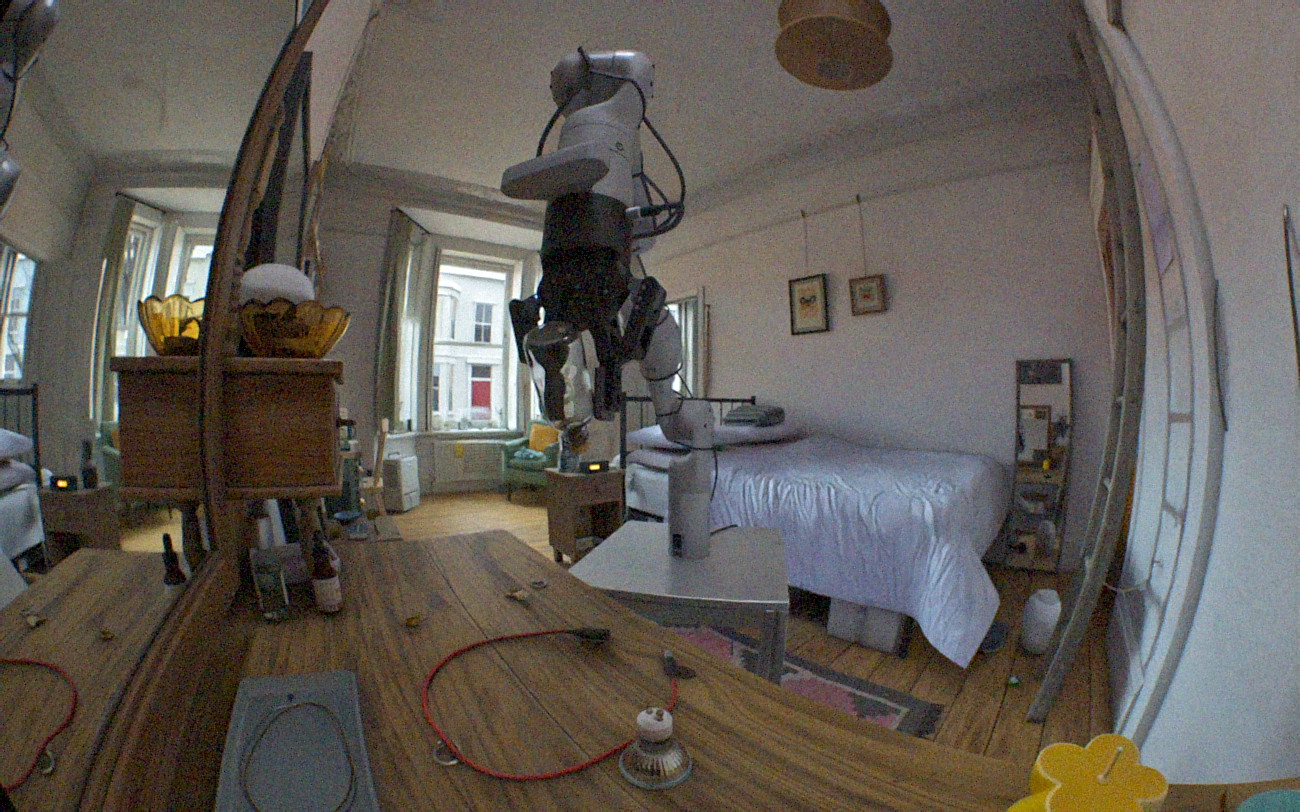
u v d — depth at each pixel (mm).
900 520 1392
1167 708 396
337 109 1996
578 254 320
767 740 252
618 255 323
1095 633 1115
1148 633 644
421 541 660
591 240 307
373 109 2148
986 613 1060
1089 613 752
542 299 337
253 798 100
